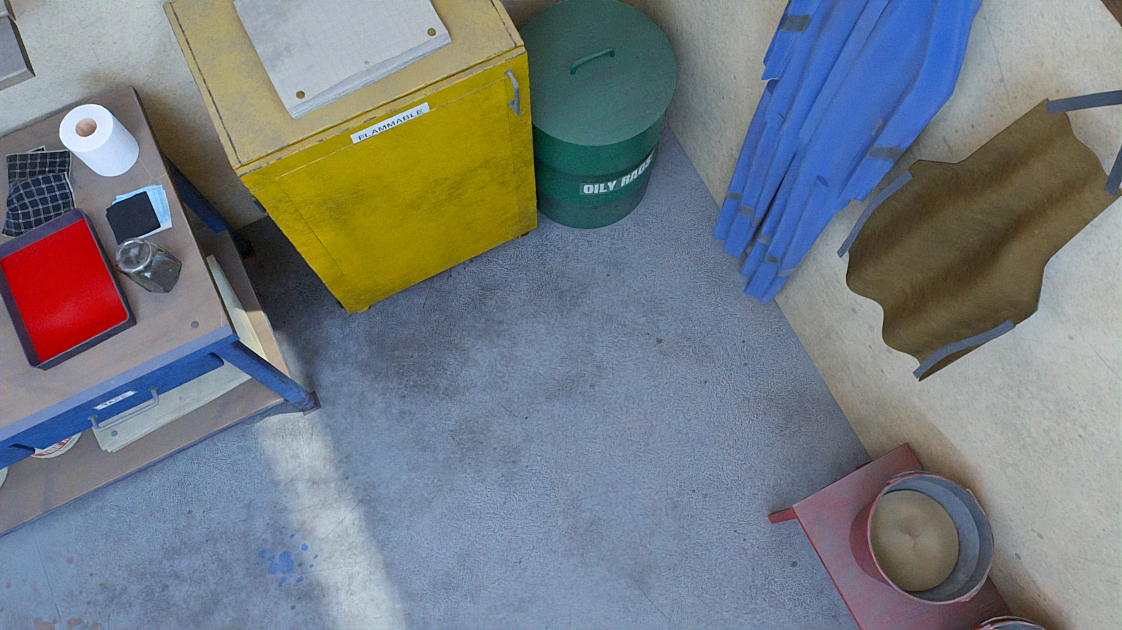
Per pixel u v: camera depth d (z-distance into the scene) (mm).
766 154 1991
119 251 1613
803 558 2377
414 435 2461
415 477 2426
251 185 1647
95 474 2220
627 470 2441
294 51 1634
